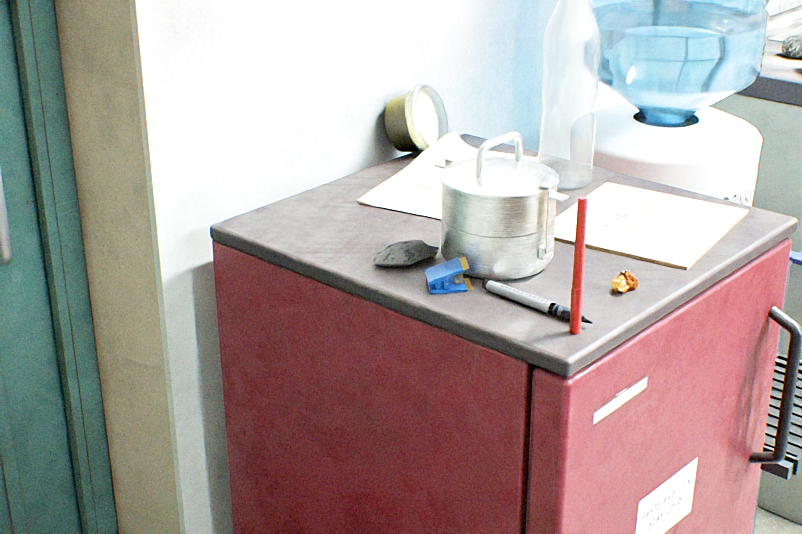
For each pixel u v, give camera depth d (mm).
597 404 1183
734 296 1364
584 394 1157
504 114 1885
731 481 1514
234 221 1439
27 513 1618
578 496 1206
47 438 1609
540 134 1976
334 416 1383
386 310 1267
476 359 1198
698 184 1729
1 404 1535
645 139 1748
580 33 1984
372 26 1604
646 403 1266
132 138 1397
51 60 1436
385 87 1657
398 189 1530
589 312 1207
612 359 1182
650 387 1263
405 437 1309
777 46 2232
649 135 1755
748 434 1515
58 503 1654
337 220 1440
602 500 1250
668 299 1238
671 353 1279
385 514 1375
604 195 1502
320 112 1574
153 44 1345
